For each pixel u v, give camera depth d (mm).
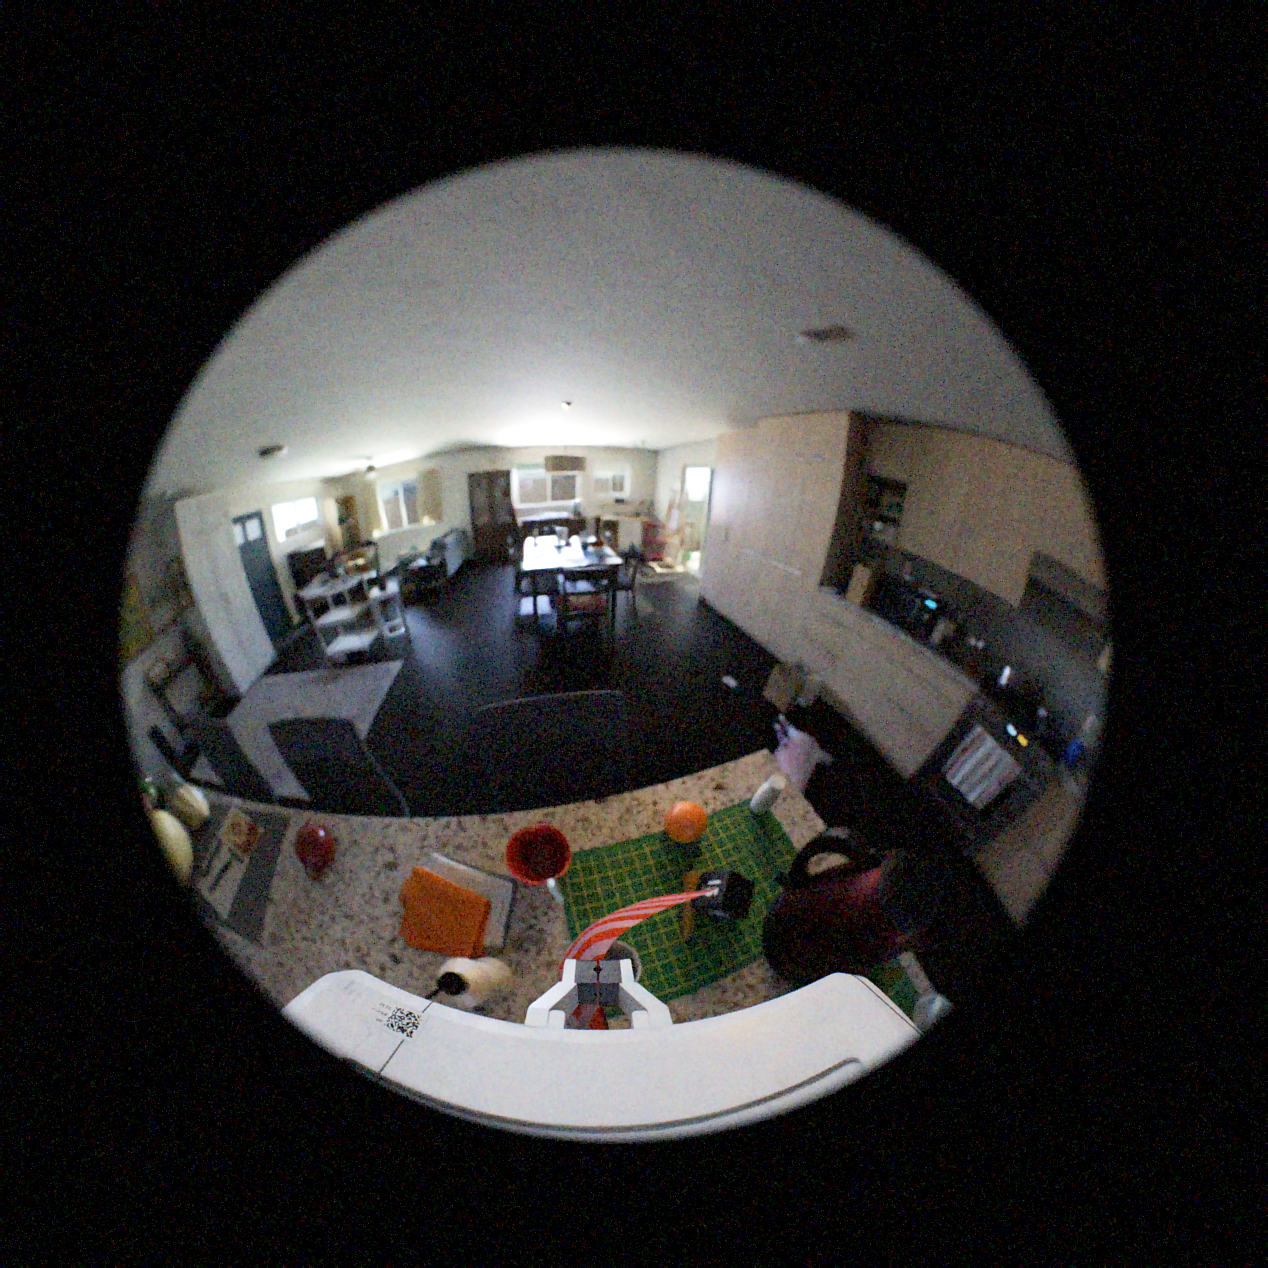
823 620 2026
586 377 1677
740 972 230
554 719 680
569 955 151
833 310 424
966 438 628
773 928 266
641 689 2247
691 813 437
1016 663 699
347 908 229
